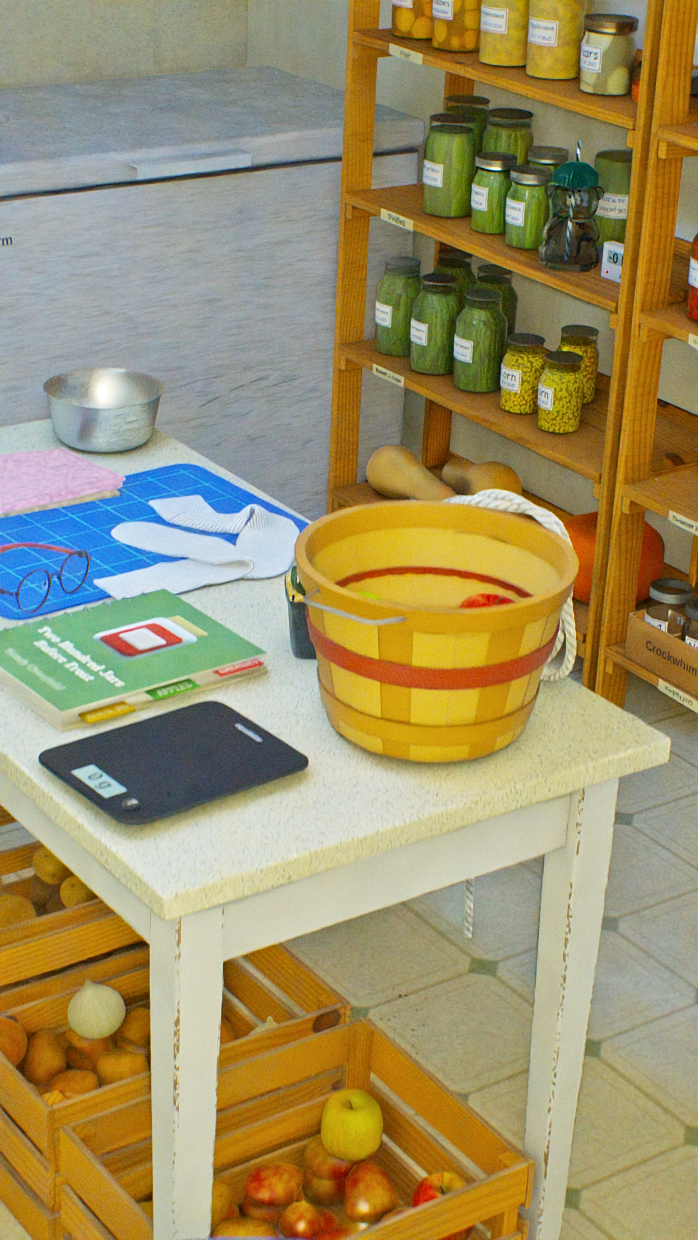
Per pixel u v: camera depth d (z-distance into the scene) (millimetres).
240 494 2869
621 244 3819
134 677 2345
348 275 4376
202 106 4456
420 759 2235
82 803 2150
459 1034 3123
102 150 4090
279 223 4342
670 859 3577
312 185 4353
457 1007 3182
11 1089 2649
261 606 2574
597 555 3902
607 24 3685
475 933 3357
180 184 4183
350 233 4341
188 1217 2233
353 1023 2758
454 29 3999
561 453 3928
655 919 3414
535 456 4469
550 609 2185
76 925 2927
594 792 2339
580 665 4201
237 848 2088
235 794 2179
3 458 2897
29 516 2773
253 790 2188
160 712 2327
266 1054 2693
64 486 2827
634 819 3687
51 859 3228
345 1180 2705
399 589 2392
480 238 4041
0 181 3966
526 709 2261
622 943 3350
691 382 4053
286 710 2343
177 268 4248
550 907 2417
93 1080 2847
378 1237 2425
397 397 4672
